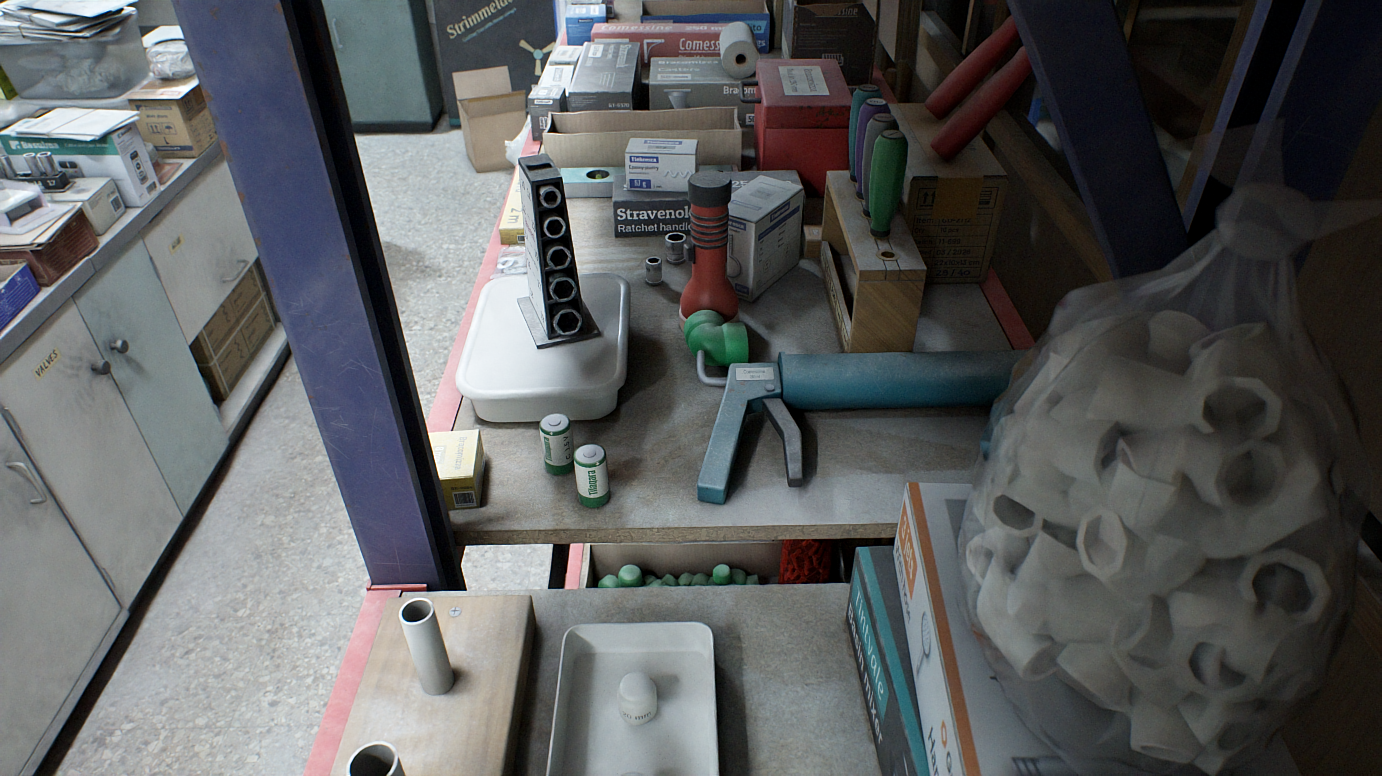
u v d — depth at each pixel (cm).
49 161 199.6
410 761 51.8
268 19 41.8
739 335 85.4
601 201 118.2
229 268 257.6
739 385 79.6
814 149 114.6
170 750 189.3
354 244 50.1
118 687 201.6
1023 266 157.2
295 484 254.5
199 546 235.7
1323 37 43.4
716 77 136.7
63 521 186.9
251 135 45.1
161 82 235.8
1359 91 45.1
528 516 71.8
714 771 54.0
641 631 60.3
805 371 79.1
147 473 216.5
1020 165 151.2
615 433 80.1
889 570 57.4
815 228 106.5
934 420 81.4
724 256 88.3
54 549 184.2
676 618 63.7
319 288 50.6
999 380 79.2
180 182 231.6
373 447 57.9
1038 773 39.5
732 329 85.8
